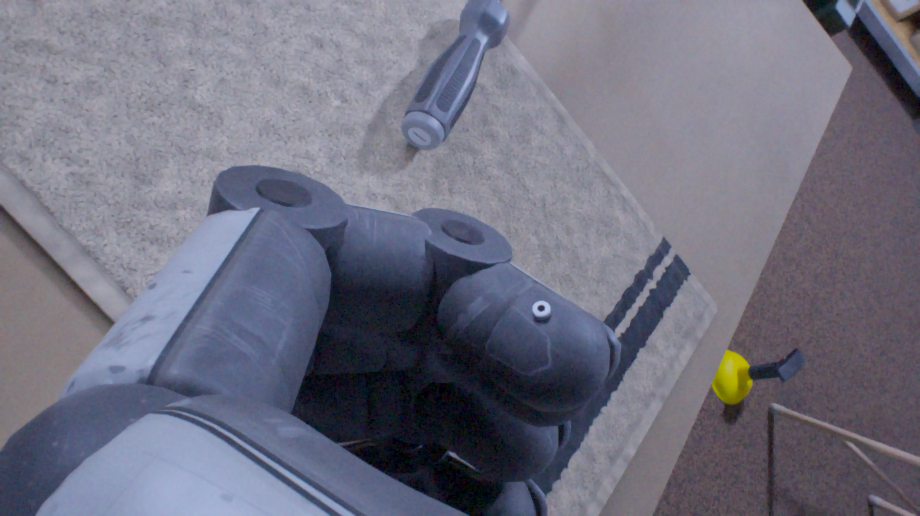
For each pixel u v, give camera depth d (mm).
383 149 381
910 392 2187
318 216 102
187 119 331
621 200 465
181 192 321
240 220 93
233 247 86
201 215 323
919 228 2478
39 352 280
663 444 435
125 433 53
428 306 113
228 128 340
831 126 2351
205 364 66
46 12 311
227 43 351
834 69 661
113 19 325
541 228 424
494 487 152
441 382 140
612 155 478
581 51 489
